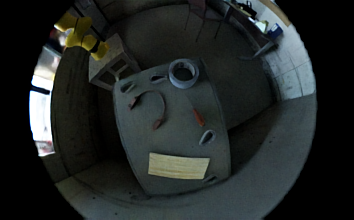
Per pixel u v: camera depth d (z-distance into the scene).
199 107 0.312
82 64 0.715
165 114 0.313
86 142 0.650
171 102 0.317
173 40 1.162
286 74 0.478
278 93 0.800
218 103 0.311
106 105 1.070
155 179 0.281
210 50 1.121
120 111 0.320
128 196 0.251
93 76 0.443
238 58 1.099
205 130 0.301
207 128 0.302
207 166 0.274
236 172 0.282
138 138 0.305
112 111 1.055
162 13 1.318
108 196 0.199
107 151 0.984
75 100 0.610
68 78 0.468
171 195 0.274
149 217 0.123
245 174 0.230
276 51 0.513
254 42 0.951
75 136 0.500
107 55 0.458
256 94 1.015
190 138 0.300
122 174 0.500
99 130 0.981
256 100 1.003
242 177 0.224
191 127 0.305
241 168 0.288
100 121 1.045
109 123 1.036
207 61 1.096
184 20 1.244
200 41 1.148
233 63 1.087
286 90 0.568
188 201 0.214
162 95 0.321
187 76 0.327
